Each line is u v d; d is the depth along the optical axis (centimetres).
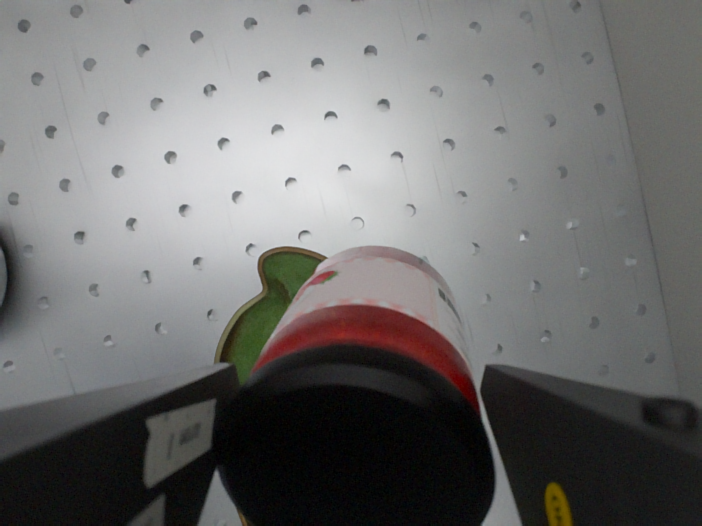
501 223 37.7
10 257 35.9
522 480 8.1
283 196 36.7
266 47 35.9
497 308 38.1
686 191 33.1
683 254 35.0
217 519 39.1
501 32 36.7
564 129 37.4
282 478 8.9
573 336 38.5
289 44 36.0
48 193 35.8
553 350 38.5
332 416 8.0
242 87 36.0
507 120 37.2
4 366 36.6
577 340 38.6
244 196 37.7
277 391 8.0
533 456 7.6
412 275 12.6
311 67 36.2
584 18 37.0
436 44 36.5
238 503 9.4
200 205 36.4
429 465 8.2
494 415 9.8
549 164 37.5
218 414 9.4
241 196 37.7
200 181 36.3
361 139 36.7
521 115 37.2
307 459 8.6
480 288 37.9
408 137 36.9
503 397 9.2
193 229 36.5
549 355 38.5
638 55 34.3
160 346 36.9
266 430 8.4
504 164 37.4
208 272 36.8
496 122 37.1
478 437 8.0
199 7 35.5
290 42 36.0
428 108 36.8
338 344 8.4
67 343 36.6
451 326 11.2
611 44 36.9
